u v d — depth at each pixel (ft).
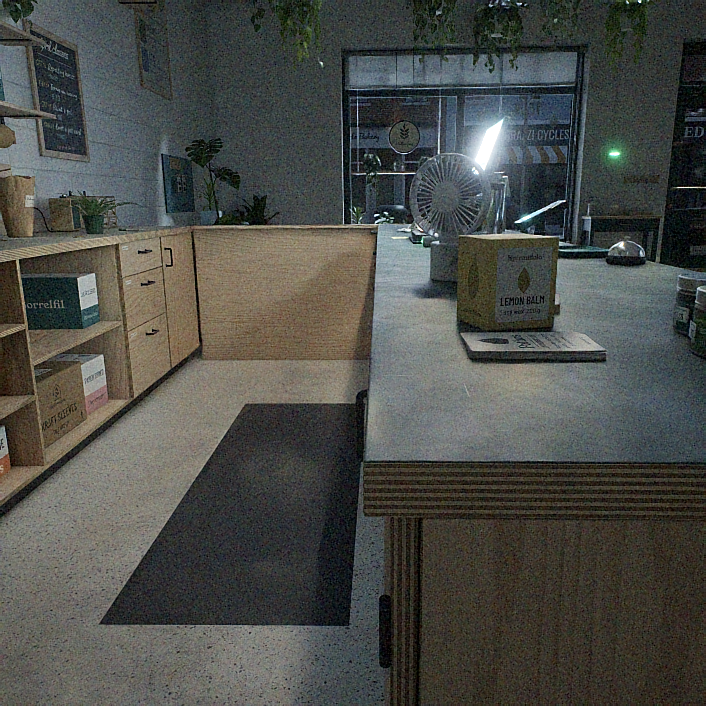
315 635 5.131
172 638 5.118
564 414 1.440
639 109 21.945
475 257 2.394
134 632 5.197
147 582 5.844
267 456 8.687
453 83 22.419
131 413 10.576
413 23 19.628
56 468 8.325
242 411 10.595
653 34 21.384
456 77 22.370
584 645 1.270
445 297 3.192
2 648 5.041
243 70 21.998
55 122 11.538
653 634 1.259
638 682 1.286
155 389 11.921
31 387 7.427
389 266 4.730
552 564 1.229
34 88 10.812
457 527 1.217
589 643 1.268
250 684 4.624
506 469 1.186
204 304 13.778
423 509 1.210
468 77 22.359
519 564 1.232
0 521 7.039
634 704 1.299
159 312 11.444
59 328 9.258
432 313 2.743
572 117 22.717
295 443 9.144
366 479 1.198
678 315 2.279
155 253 11.254
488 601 1.253
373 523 6.890
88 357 9.711
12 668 4.824
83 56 12.730
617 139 22.193
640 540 1.212
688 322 2.237
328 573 5.947
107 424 9.865
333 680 4.652
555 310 2.711
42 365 8.876
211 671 4.756
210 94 22.193
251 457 8.659
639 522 1.203
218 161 22.740
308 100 22.168
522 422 1.391
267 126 22.410
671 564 1.222
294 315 13.780
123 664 4.842
